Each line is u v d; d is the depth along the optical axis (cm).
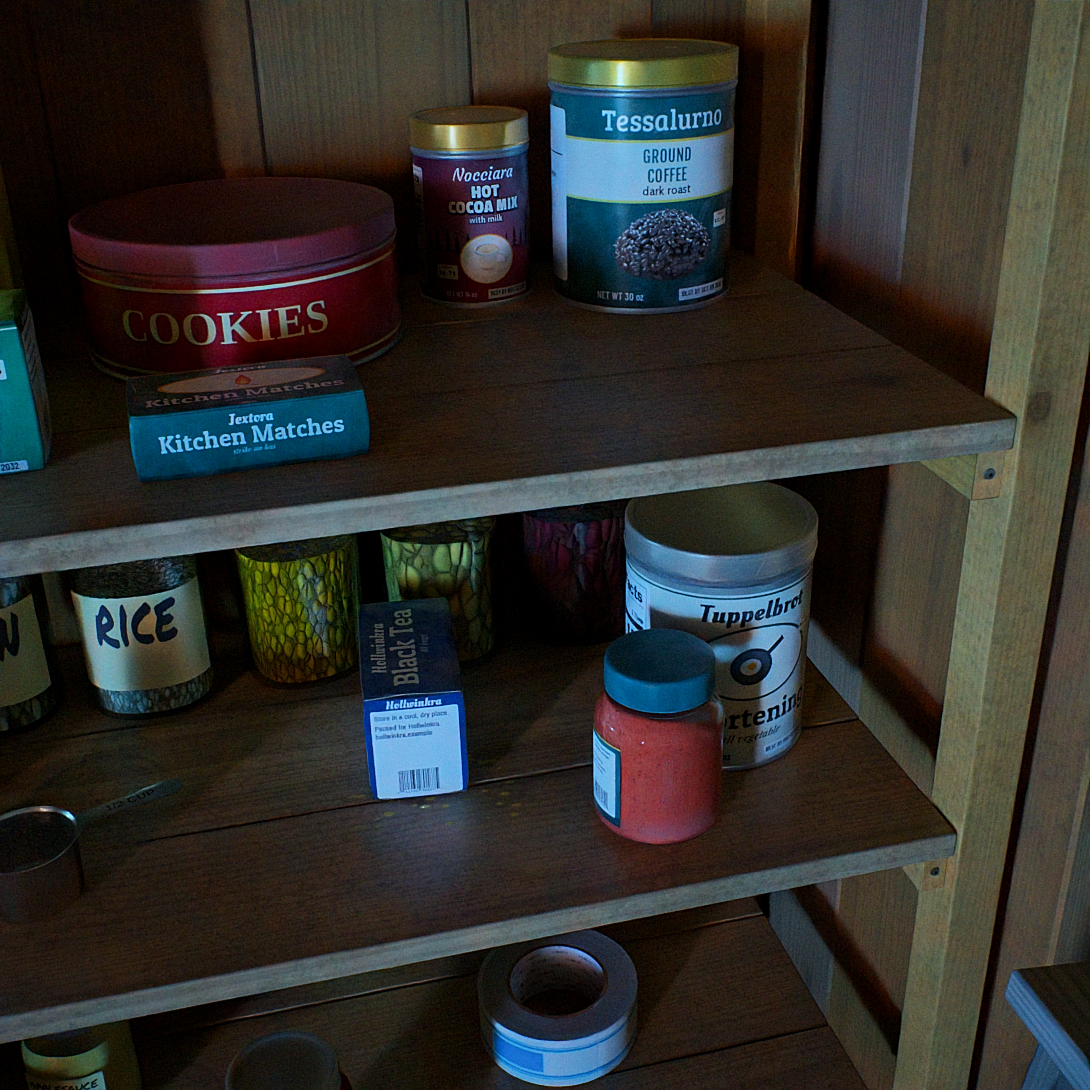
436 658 89.5
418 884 81.2
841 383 77.4
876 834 84.4
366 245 80.4
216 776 91.5
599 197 88.1
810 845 83.6
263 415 66.6
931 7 87.2
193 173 95.6
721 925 120.1
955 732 83.2
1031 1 76.9
